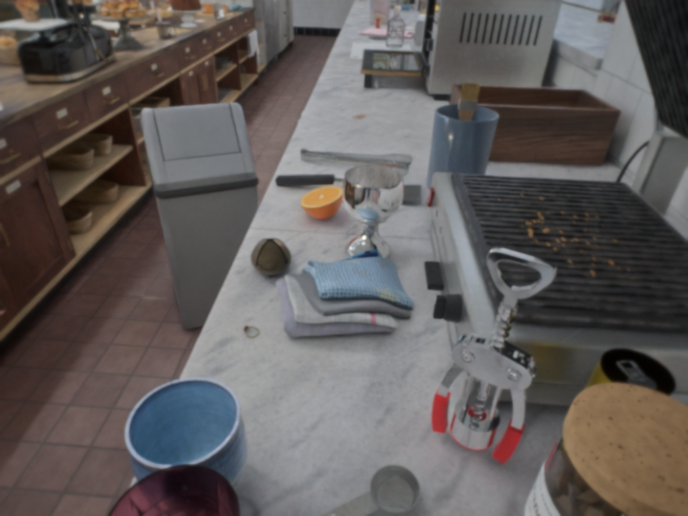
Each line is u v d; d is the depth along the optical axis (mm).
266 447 445
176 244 1710
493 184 696
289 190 925
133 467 347
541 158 1080
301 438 454
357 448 447
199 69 3564
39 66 2002
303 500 403
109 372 1740
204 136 1644
